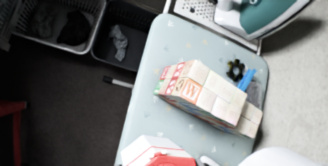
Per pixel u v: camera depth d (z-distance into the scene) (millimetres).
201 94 323
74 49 1160
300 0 340
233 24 496
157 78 429
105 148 1203
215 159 473
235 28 505
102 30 1158
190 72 319
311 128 394
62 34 1076
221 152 480
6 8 791
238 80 507
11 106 724
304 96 442
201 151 460
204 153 463
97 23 977
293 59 505
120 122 1246
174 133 437
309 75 441
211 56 480
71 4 1114
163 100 431
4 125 971
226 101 342
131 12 1118
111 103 1232
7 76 997
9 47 991
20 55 1035
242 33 519
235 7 502
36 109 1062
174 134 437
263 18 429
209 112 333
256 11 432
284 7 375
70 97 1144
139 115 412
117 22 1255
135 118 408
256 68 533
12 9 856
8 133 977
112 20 1241
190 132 451
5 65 993
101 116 1206
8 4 797
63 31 1065
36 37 1073
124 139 400
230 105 345
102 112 1209
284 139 463
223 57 492
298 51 492
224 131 483
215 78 336
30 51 1060
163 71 432
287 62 524
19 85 1027
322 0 423
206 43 476
